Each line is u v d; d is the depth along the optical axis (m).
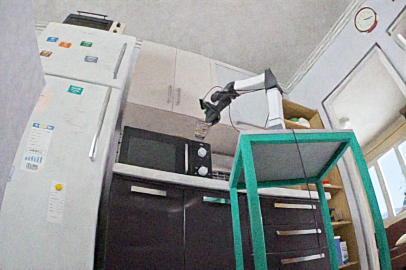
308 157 0.902
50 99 0.892
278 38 2.354
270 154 0.866
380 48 1.734
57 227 0.652
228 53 2.515
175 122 1.653
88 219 0.718
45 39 1.056
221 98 1.279
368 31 1.749
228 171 1.896
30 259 0.544
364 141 4.059
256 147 0.824
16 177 0.663
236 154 0.855
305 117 2.406
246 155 0.716
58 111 0.882
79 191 0.756
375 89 2.926
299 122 2.324
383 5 1.555
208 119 1.218
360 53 1.879
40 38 1.045
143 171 0.951
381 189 3.700
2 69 0.299
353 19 1.959
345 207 1.771
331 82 2.243
